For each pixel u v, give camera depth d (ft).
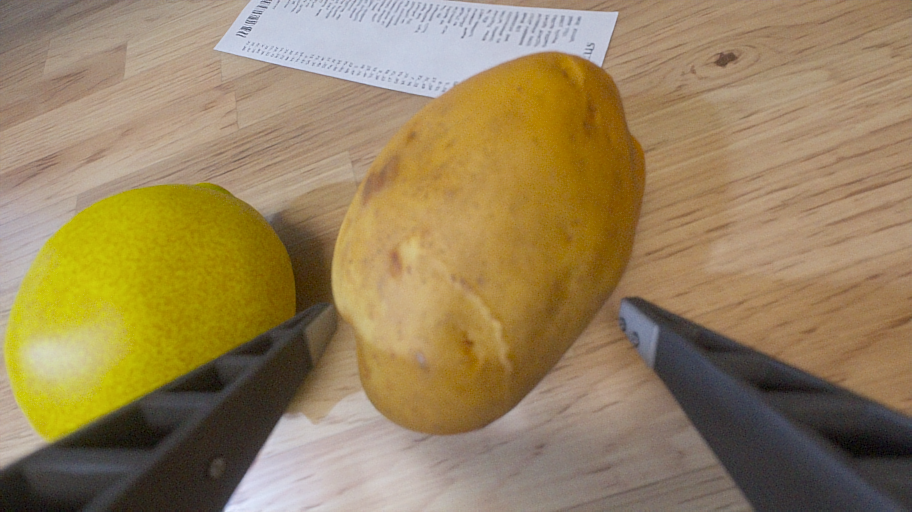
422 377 0.242
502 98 0.258
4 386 0.557
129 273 0.298
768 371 0.208
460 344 0.239
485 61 0.592
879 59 0.469
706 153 0.470
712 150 0.469
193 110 0.699
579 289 0.258
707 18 0.543
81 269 0.296
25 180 0.723
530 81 0.265
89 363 0.277
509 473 0.388
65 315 0.283
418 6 0.672
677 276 0.424
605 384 0.400
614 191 0.266
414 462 0.409
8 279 0.636
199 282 0.321
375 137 0.587
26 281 0.302
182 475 0.164
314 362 0.295
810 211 0.421
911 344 0.360
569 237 0.243
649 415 0.382
